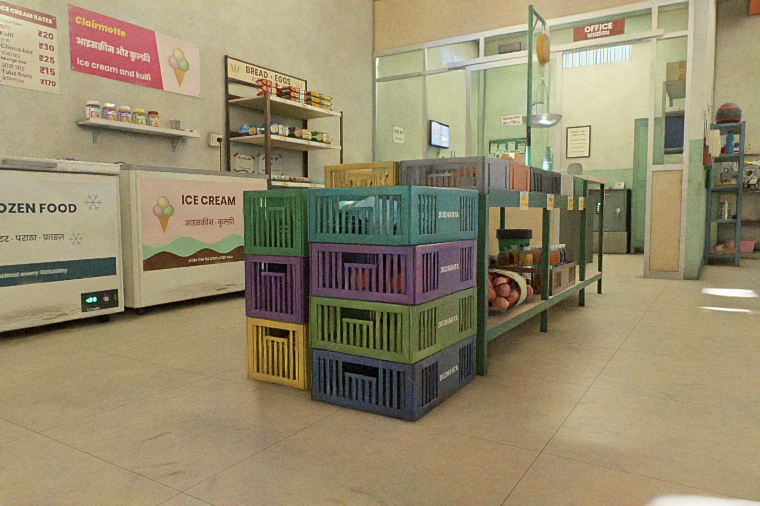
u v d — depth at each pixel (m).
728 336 2.609
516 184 2.274
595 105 8.027
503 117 5.486
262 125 4.370
